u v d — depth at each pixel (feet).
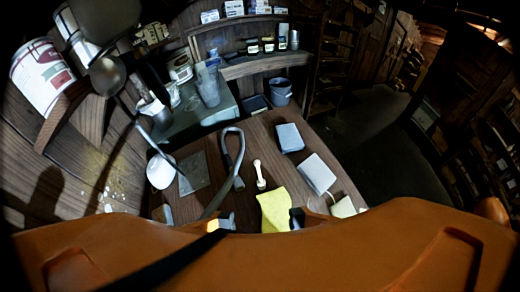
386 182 3.497
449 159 2.098
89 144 0.356
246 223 0.835
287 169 1.055
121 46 0.205
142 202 0.847
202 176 1.046
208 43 2.668
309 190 0.941
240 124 1.384
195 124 1.290
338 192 0.904
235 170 0.851
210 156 1.172
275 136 1.258
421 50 6.077
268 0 2.219
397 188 3.261
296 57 2.629
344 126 5.202
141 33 0.637
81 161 0.273
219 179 1.036
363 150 4.407
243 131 1.321
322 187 0.880
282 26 2.714
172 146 1.327
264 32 3.047
